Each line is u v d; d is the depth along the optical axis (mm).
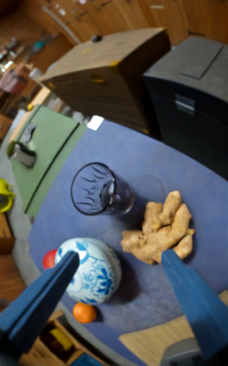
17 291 1140
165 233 200
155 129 927
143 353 146
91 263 177
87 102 842
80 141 362
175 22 551
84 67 447
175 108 415
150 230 211
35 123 776
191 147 593
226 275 152
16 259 1510
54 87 789
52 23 1277
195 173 218
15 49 1537
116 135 310
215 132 360
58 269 77
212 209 194
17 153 548
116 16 754
